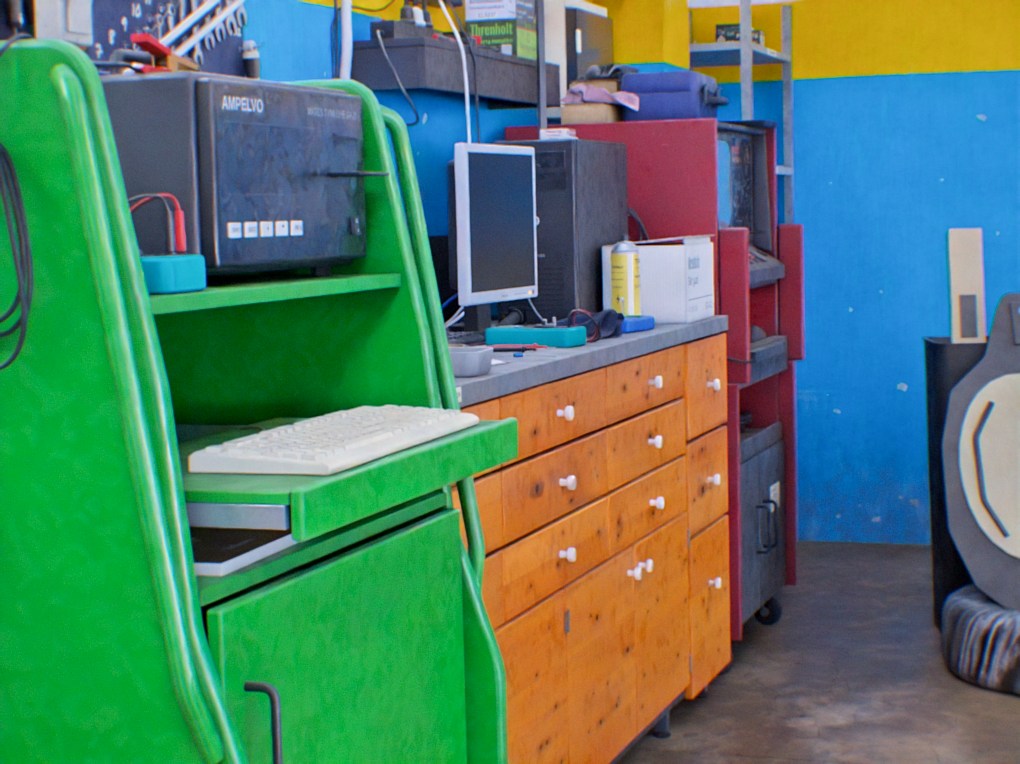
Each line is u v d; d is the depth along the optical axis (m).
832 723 4.404
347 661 2.026
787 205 6.669
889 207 6.616
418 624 2.213
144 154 1.982
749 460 5.012
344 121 2.268
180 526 1.741
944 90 6.521
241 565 1.868
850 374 6.712
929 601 5.725
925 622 5.440
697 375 4.341
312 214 2.187
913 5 6.529
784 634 5.331
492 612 3.065
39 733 1.804
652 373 3.975
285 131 2.120
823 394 6.749
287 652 1.890
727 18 6.738
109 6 3.165
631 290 4.216
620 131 4.775
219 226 1.977
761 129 5.328
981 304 5.347
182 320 2.443
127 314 1.733
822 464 6.772
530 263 4.089
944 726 4.355
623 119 4.900
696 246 4.391
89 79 1.727
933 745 4.205
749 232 5.175
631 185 4.779
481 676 2.354
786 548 5.466
